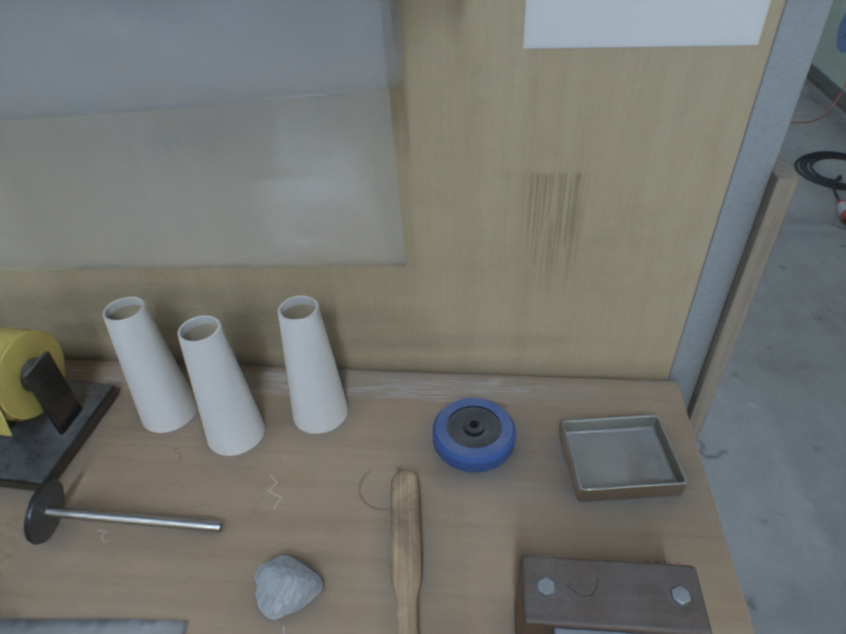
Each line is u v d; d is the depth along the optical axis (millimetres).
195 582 636
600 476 713
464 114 629
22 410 714
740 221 679
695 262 720
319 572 640
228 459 754
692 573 529
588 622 501
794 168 3041
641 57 580
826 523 1591
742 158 633
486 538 663
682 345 801
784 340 2114
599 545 653
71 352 909
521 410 798
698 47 570
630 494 686
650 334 796
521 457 742
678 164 645
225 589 630
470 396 820
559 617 504
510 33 576
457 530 672
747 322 2190
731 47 568
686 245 707
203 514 697
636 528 667
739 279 715
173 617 610
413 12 571
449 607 608
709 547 647
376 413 803
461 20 572
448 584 626
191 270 790
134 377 736
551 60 588
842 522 1592
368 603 614
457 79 607
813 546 1545
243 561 652
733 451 1771
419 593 620
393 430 780
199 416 808
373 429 782
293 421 797
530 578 530
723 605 601
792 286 2336
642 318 780
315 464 744
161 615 612
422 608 609
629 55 580
